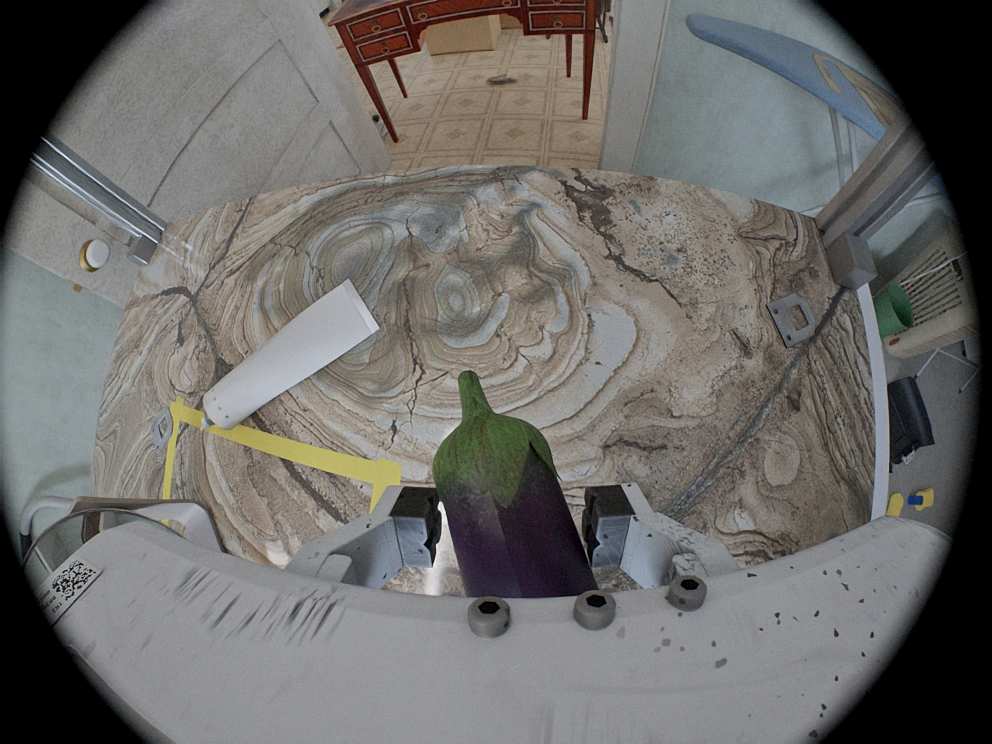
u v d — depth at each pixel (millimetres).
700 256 241
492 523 76
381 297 274
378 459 242
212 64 454
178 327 319
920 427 735
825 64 283
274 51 611
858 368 193
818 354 204
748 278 230
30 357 287
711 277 235
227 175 653
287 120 783
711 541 60
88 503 133
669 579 57
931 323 580
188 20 314
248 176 722
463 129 1496
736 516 192
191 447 275
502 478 77
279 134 775
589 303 246
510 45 1706
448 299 264
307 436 255
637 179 267
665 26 528
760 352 215
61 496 350
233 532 246
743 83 610
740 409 209
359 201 308
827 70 275
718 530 192
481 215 279
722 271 235
